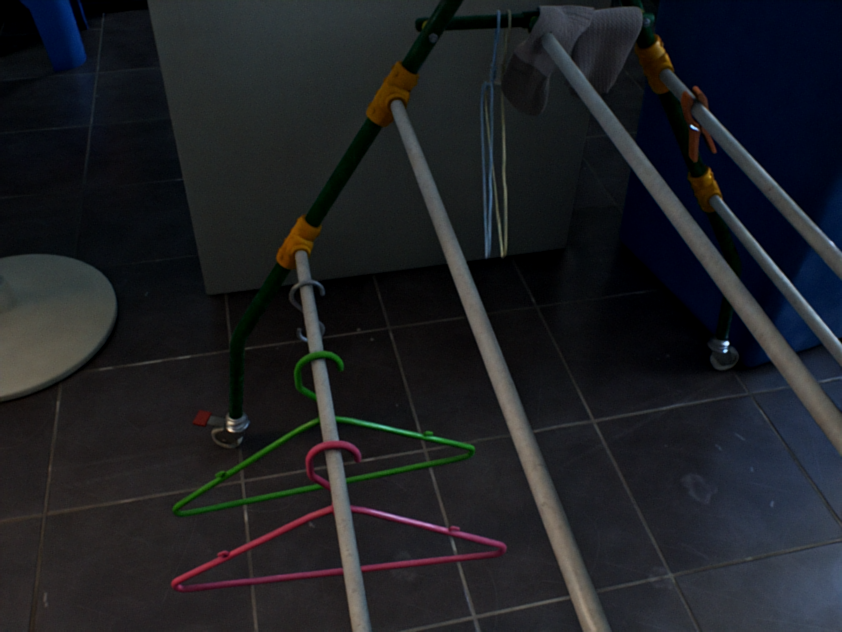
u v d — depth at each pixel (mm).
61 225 1786
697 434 1393
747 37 1269
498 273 1698
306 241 1075
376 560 1204
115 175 1934
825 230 1277
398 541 1228
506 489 1302
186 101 1343
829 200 1226
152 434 1367
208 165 1431
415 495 1289
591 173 1986
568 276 1696
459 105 1466
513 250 1731
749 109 1307
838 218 1269
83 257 1706
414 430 1386
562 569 517
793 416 1428
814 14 1141
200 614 1136
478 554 1013
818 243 770
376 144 1480
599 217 1852
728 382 1484
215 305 1606
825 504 1294
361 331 1562
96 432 1368
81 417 1391
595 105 812
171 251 1727
